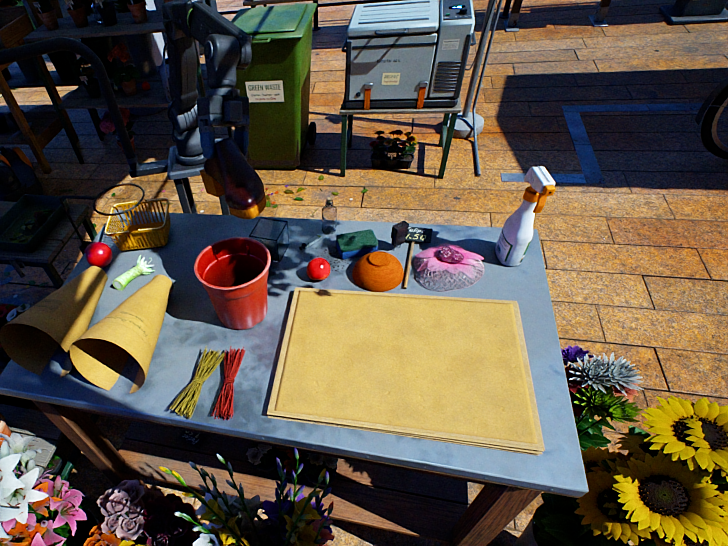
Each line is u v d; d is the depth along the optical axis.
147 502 1.091
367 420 0.841
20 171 3.188
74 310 1.025
